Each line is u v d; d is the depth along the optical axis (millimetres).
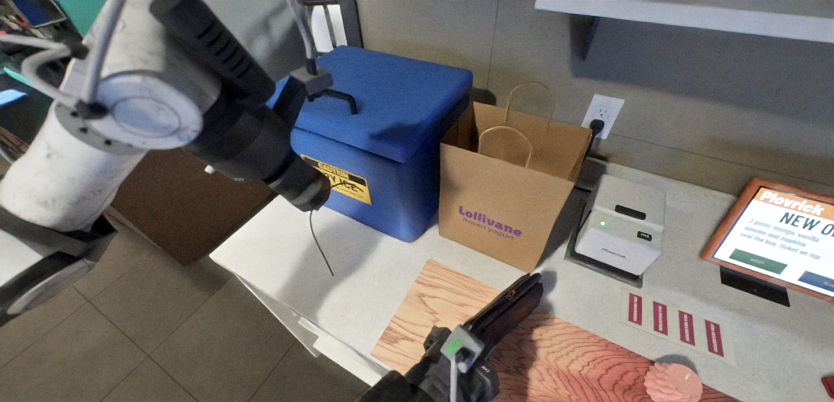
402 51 957
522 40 768
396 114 621
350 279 735
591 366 588
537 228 614
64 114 250
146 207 1559
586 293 688
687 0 416
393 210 716
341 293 712
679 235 782
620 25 654
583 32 695
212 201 1859
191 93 227
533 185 547
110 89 197
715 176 758
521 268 730
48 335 1593
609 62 708
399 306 683
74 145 250
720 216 796
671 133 743
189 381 1421
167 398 1378
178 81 219
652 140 774
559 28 712
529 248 667
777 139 652
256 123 299
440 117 654
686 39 618
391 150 575
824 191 672
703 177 773
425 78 720
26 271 287
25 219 284
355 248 794
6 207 279
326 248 798
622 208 673
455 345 339
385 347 626
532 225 615
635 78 704
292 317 1181
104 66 199
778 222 587
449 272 734
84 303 1706
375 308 684
